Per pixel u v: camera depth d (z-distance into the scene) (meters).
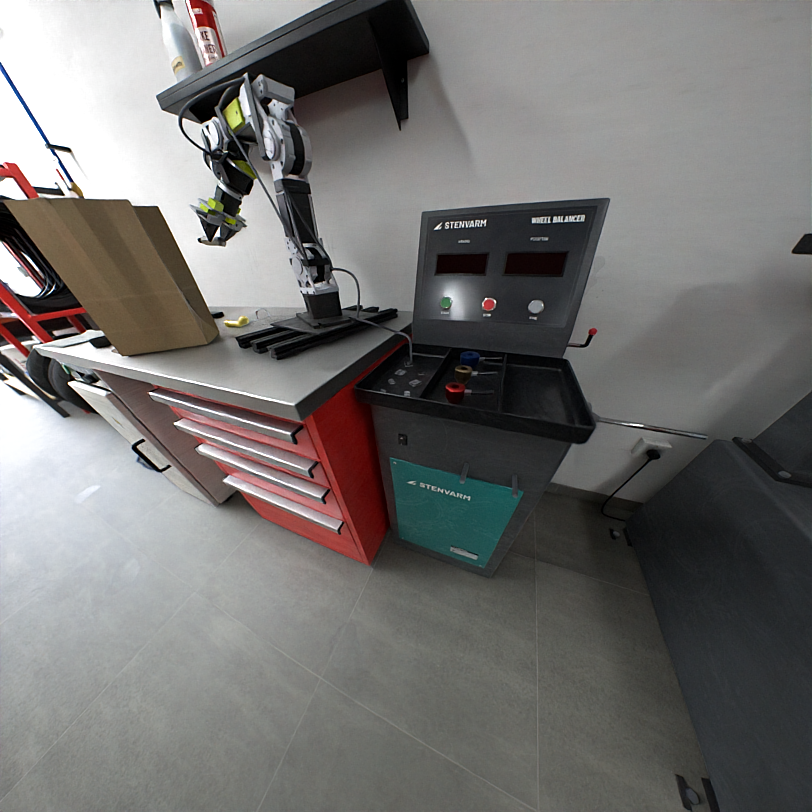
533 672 0.651
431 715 0.594
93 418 1.907
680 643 0.607
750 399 0.648
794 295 0.502
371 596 0.833
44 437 1.705
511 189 0.584
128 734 0.569
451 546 0.776
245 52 0.481
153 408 0.827
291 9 0.519
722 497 0.598
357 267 0.855
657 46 0.389
